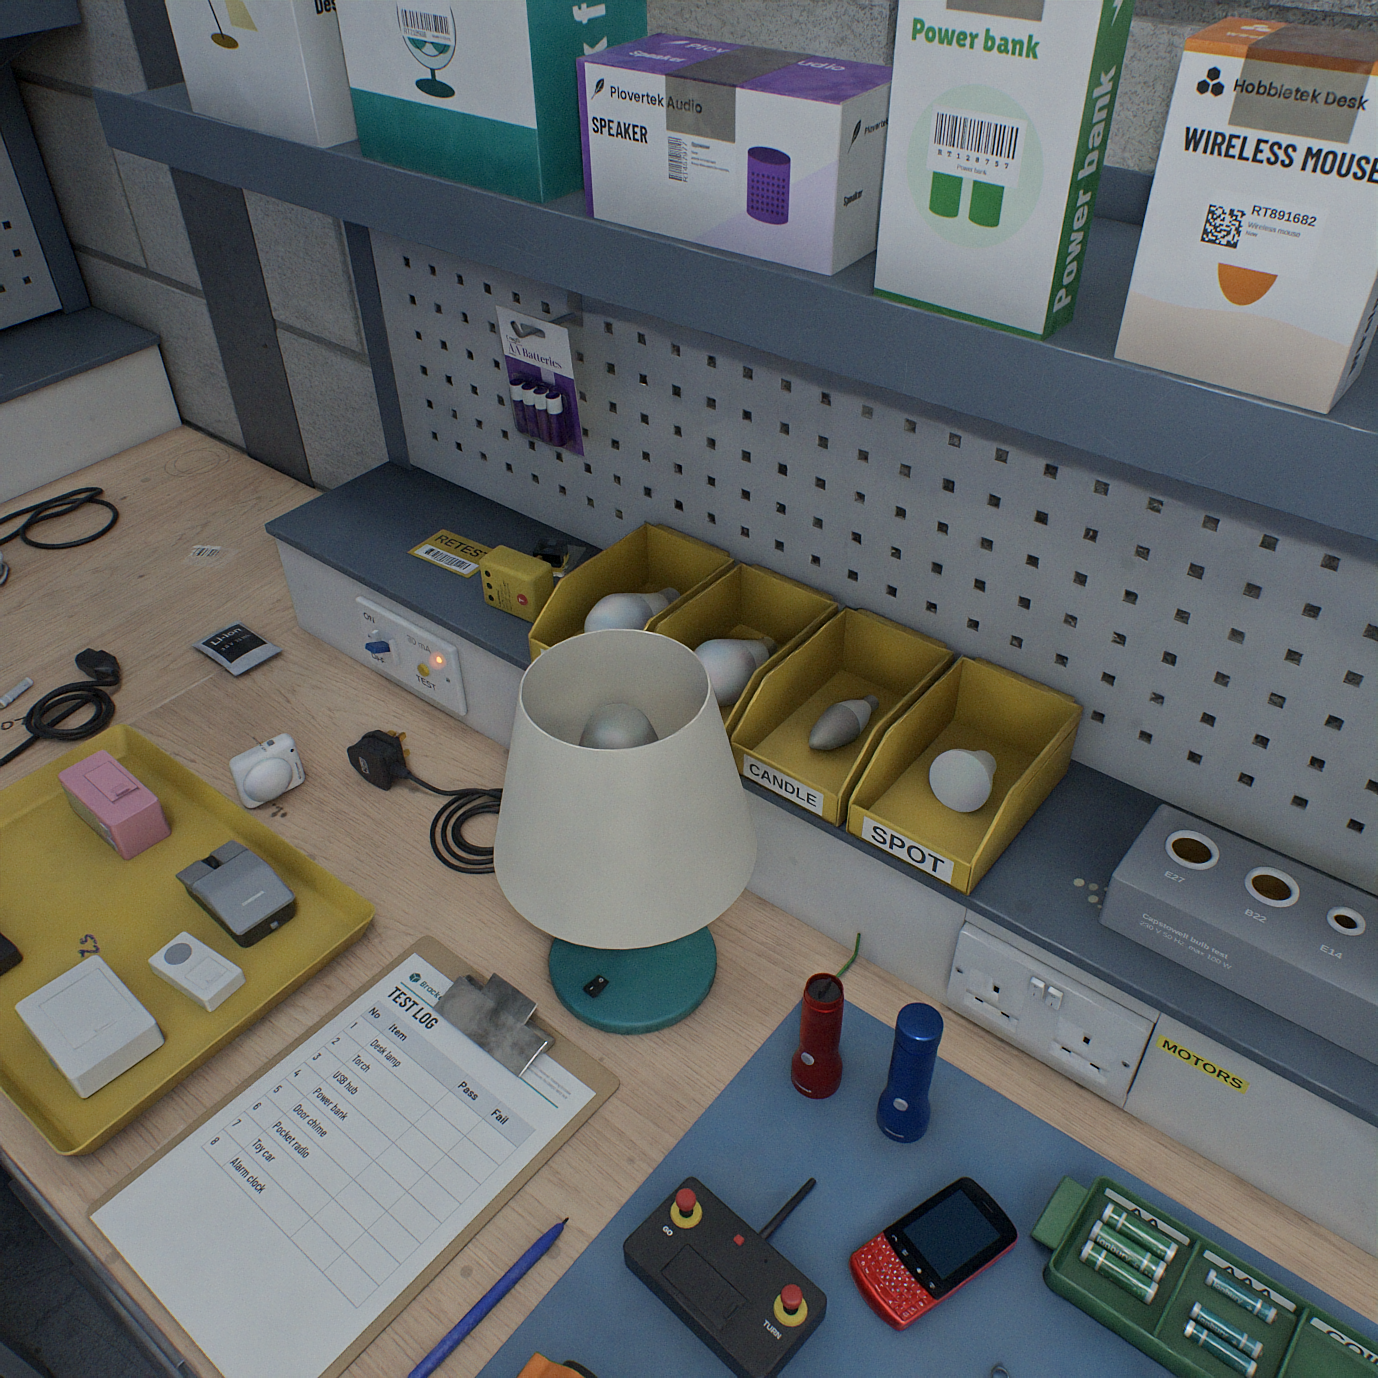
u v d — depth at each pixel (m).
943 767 0.936
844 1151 0.880
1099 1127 0.893
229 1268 0.820
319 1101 0.917
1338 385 0.535
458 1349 0.781
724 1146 0.885
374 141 0.851
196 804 1.162
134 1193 0.863
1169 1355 0.751
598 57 0.705
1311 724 0.828
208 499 1.616
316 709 1.277
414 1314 0.799
